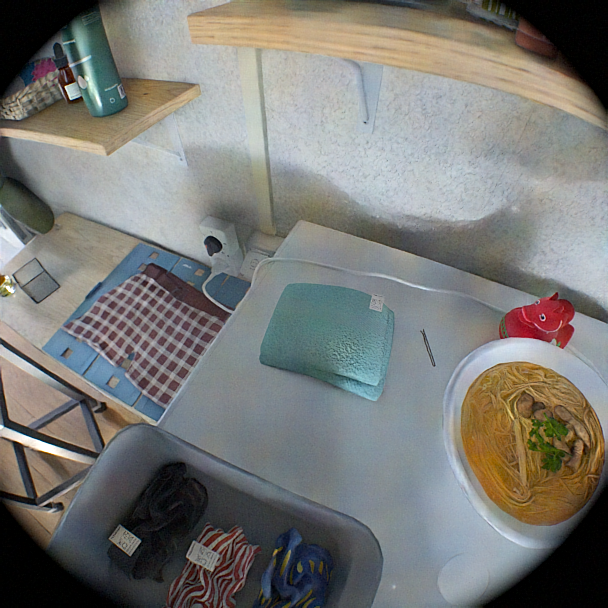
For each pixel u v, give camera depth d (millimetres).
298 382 357
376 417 334
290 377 361
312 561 243
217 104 479
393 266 458
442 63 151
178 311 773
